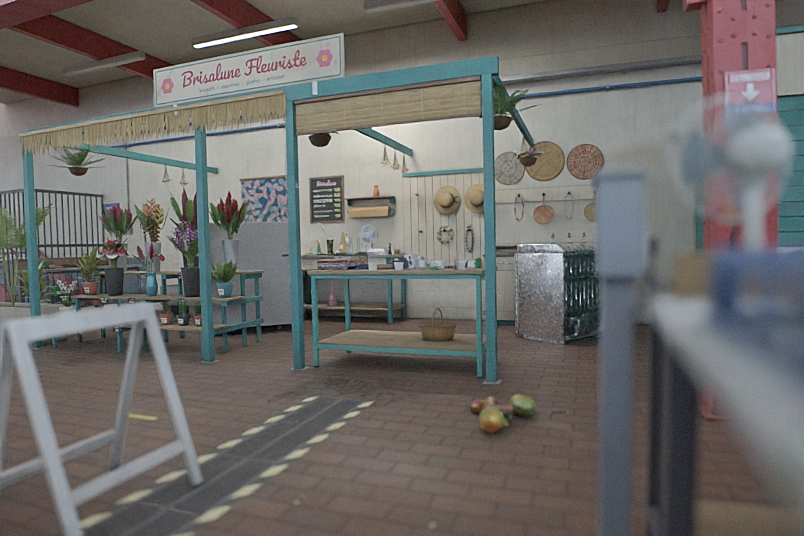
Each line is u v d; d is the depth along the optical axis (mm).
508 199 6432
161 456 1985
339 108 3917
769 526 1350
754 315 655
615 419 1324
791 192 3609
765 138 940
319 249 7239
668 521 866
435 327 4079
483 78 3510
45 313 5472
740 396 367
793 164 3595
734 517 1406
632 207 1188
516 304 5351
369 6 5391
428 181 6772
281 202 7544
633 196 1185
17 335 1623
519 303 5307
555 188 6233
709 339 532
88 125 4791
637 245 1188
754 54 2576
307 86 3977
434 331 4095
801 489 255
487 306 3589
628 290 1297
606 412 1331
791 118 3582
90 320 1884
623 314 1304
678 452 855
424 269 3940
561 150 6190
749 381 370
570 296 4948
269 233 5967
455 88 3612
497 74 3516
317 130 3991
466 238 6630
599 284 5203
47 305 5736
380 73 3767
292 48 4005
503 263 6066
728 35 2611
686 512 1005
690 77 5627
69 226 8198
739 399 369
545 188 6273
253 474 2220
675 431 855
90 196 8553
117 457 2268
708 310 649
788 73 3540
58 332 1756
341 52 3864
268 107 4097
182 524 1806
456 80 3584
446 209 6668
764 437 314
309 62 3961
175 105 4419
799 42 3504
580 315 5045
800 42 3501
